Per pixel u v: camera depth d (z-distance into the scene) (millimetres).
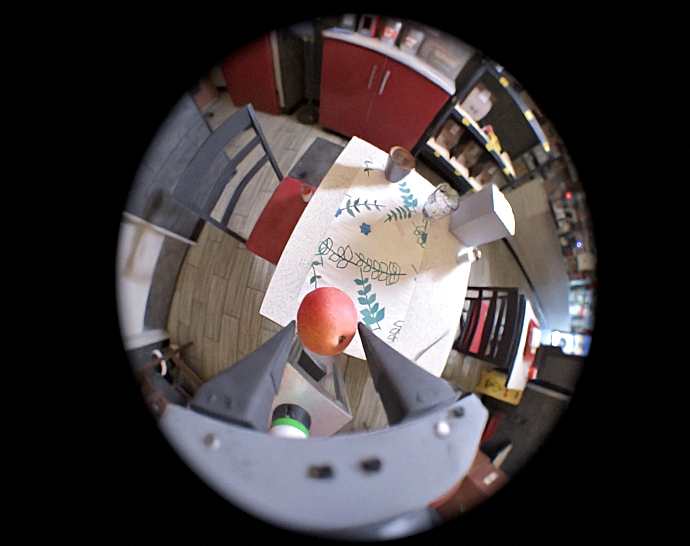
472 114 583
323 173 1125
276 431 280
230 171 339
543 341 2540
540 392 718
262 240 553
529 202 1137
